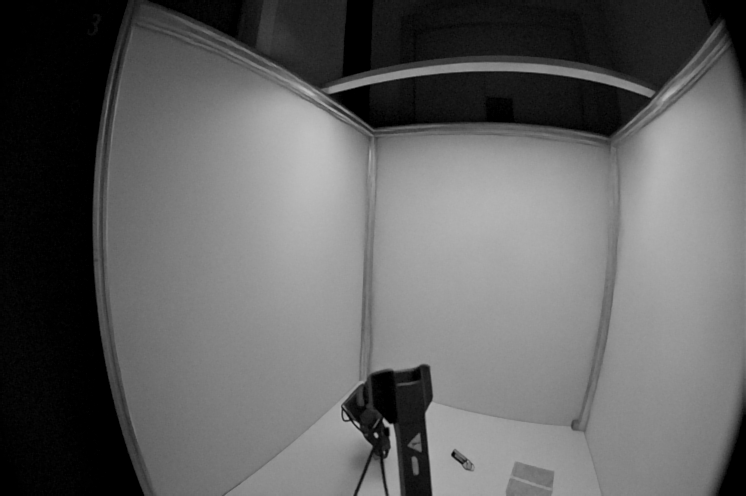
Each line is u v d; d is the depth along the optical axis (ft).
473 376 2.942
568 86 2.430
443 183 3.074
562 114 2.525
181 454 1.266
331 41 2.966
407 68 1.920
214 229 1.589
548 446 2.072
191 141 1.358
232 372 1.750
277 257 2.162
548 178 2.422
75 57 0.665
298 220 2.373
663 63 0.842
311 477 1.991
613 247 1.954
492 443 2.353
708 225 0.394
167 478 1.119
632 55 1.428
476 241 2.901
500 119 3.001
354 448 2.411
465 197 2.946
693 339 0.485
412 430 1.004
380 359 3.598
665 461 0.457
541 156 2.449
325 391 2.910
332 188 2.818
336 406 3.066
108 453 0.996
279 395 2.225
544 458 1.933
